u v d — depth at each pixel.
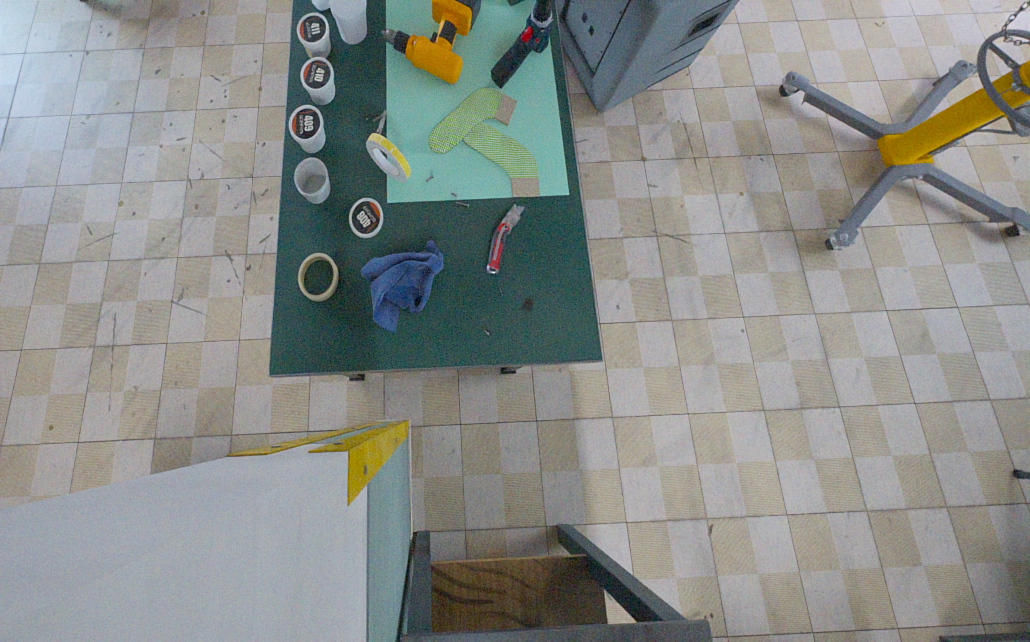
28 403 1.696
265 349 1.744
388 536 0.767
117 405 1.691
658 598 0.947
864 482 1.602
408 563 1.350
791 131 1.983
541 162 1.065
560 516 1.580
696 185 1.917
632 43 1.625
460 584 1.251
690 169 1.937
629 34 1.630
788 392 1.687
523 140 1.081
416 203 1.041
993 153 1.947
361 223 1.021
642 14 1.533
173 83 2.073
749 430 1.652
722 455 1.629
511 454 1.635
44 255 1.853
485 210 1.035
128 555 0.118
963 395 1.679
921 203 1.887
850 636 1.478
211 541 0.154
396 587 0.899
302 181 1.036
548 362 0.942
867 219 1.870
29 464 1.638
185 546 0.138
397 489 1.001
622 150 1.964
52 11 2.189
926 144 1.744
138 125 2.015
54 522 0.164
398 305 0.975
